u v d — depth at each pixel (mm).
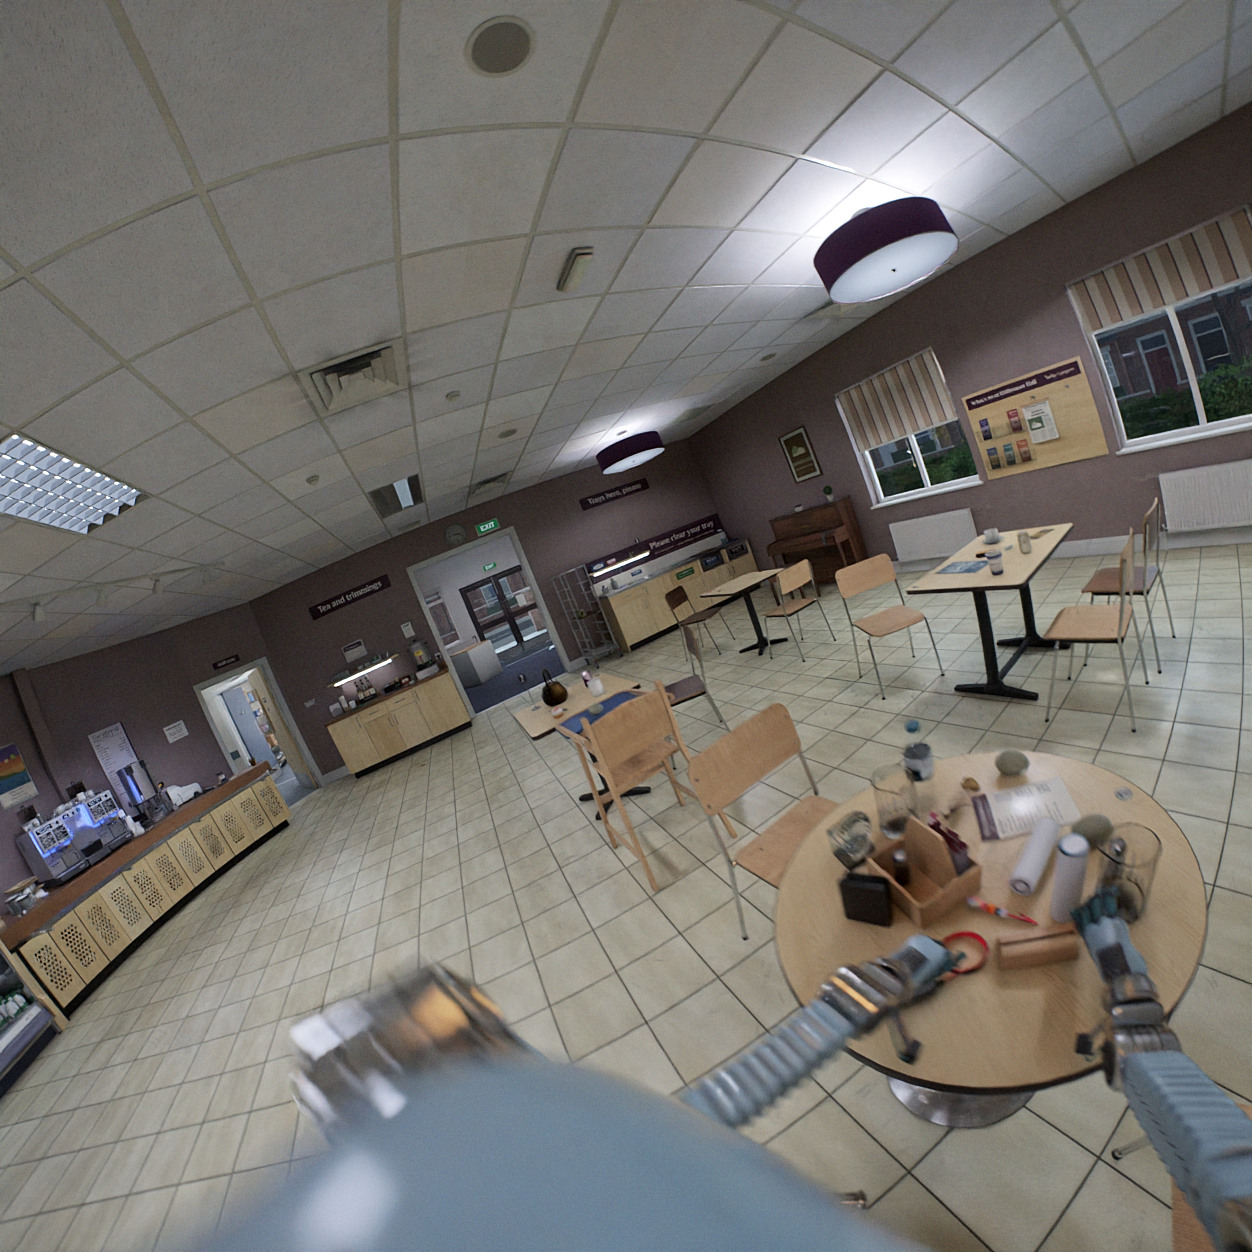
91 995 1741
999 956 446
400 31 545
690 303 2826
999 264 2563
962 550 2481
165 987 1858
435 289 1762
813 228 2112
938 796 853
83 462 1357
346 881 2952
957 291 3051
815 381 5136
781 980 1232
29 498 1253
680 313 2947
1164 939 296
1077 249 1923
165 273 877
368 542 6022
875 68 881
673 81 943
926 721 2252
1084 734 1458
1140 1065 154
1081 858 403
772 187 1662
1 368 674
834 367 4784
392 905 2480
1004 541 2259
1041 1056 289
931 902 572
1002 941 452
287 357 1702
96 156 423
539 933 1904
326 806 5003
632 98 997
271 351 1590
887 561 2911
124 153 464
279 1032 1471
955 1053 362
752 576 4752
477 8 549
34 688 2760
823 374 4976
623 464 6016
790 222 2015
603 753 1953
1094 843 490
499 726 5815
